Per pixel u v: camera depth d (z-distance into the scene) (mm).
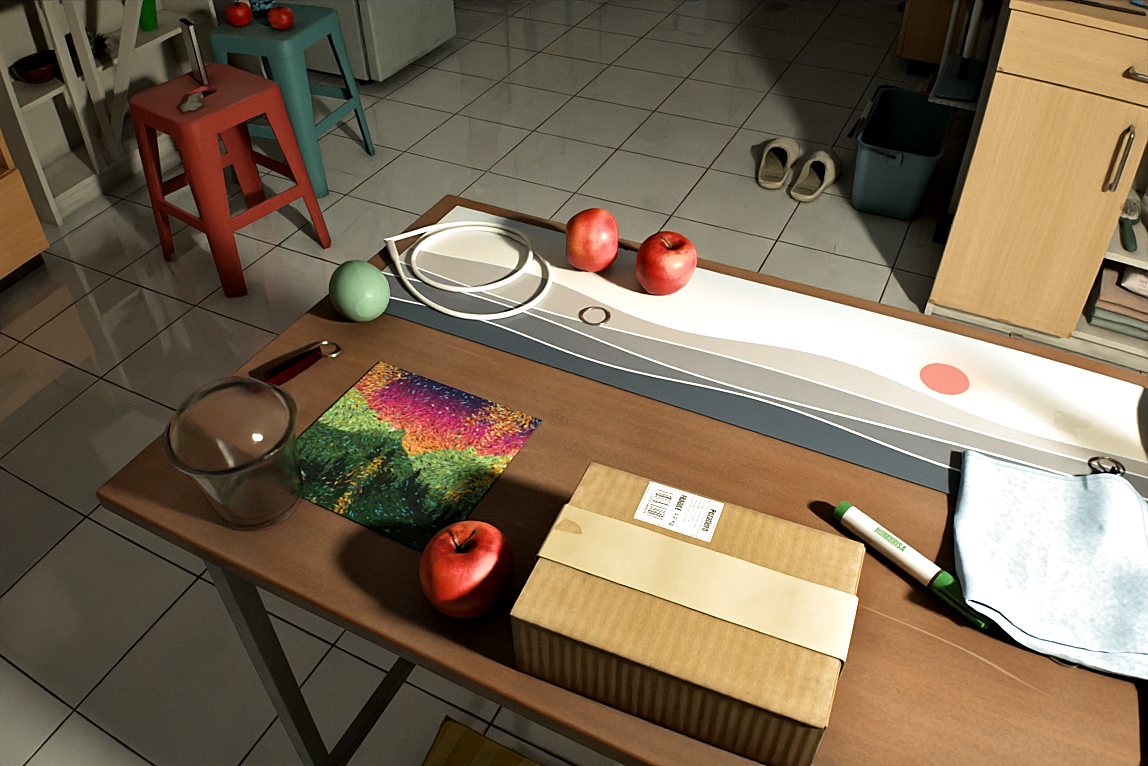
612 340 860
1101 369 814
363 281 854
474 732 1271
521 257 975
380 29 2974
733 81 3109
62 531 1625
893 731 555
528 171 2644
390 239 1002
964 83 2214
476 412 786
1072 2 1556
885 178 2327
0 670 1395
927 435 753
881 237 2326
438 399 800
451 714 1343
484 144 2783
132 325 2104
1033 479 705
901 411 776
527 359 843
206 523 698
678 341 856
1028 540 661
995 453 735
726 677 513
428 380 820
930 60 3066
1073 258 1793
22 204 2157
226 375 1957
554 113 2943
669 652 527
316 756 1038
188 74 2132
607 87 3093
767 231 2360
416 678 1390
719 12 3645
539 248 988
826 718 494
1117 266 1937
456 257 977
